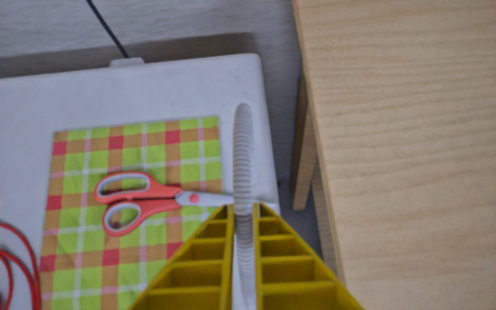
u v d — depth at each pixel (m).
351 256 0.431
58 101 0.581
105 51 0.751
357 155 0.475
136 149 0.545
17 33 0.692
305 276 0.148
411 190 0.456
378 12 0.555
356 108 0.499
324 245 1.069
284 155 1.225
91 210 0.515
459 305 0.408
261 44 0.772
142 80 0.589
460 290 0.413
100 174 0.533
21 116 0.574
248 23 0.719
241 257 0.190
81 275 0.484
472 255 0.426
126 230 0.492
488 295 0.410
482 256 0.425
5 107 0.581
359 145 0.480
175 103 0.571
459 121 0.486
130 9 0.667
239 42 0.761
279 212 0.513
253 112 0.560
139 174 0.518
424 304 0.410
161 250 0.491
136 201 0.505
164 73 0.592
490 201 0.447
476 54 0.522
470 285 0.415
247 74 0.585
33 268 0.485
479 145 0.473
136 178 0.529
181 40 0.743
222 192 0.517
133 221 0.495
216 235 0.177
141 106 0.572
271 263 0.146
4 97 0.588
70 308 0.470
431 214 0.444
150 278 0.479
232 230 0.173
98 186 0.514
